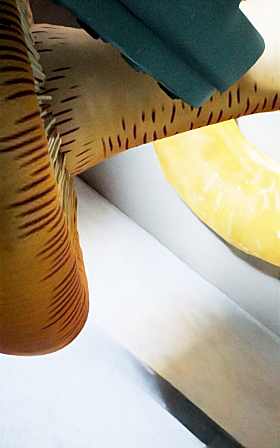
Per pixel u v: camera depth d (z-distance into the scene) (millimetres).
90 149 109
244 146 188
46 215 87
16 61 82
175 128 113
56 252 90
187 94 82
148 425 265
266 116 186
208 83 83
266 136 188
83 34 109
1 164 82
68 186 105
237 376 196
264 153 191
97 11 64
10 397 314
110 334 186
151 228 227
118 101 107
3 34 81
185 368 192
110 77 106
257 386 196
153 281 210
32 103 84
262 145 190
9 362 302
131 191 225
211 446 181
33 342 101
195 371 193
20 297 91
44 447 316
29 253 87
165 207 219
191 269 220
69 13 208
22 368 298
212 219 203
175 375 183
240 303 219
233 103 111
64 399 290
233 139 188
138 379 186
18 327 97
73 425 295
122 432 277
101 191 232
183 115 110
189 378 191
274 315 213
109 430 281
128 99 107
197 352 197
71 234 105
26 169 83
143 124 109
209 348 200
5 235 85
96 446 291
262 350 206
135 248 217
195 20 71
